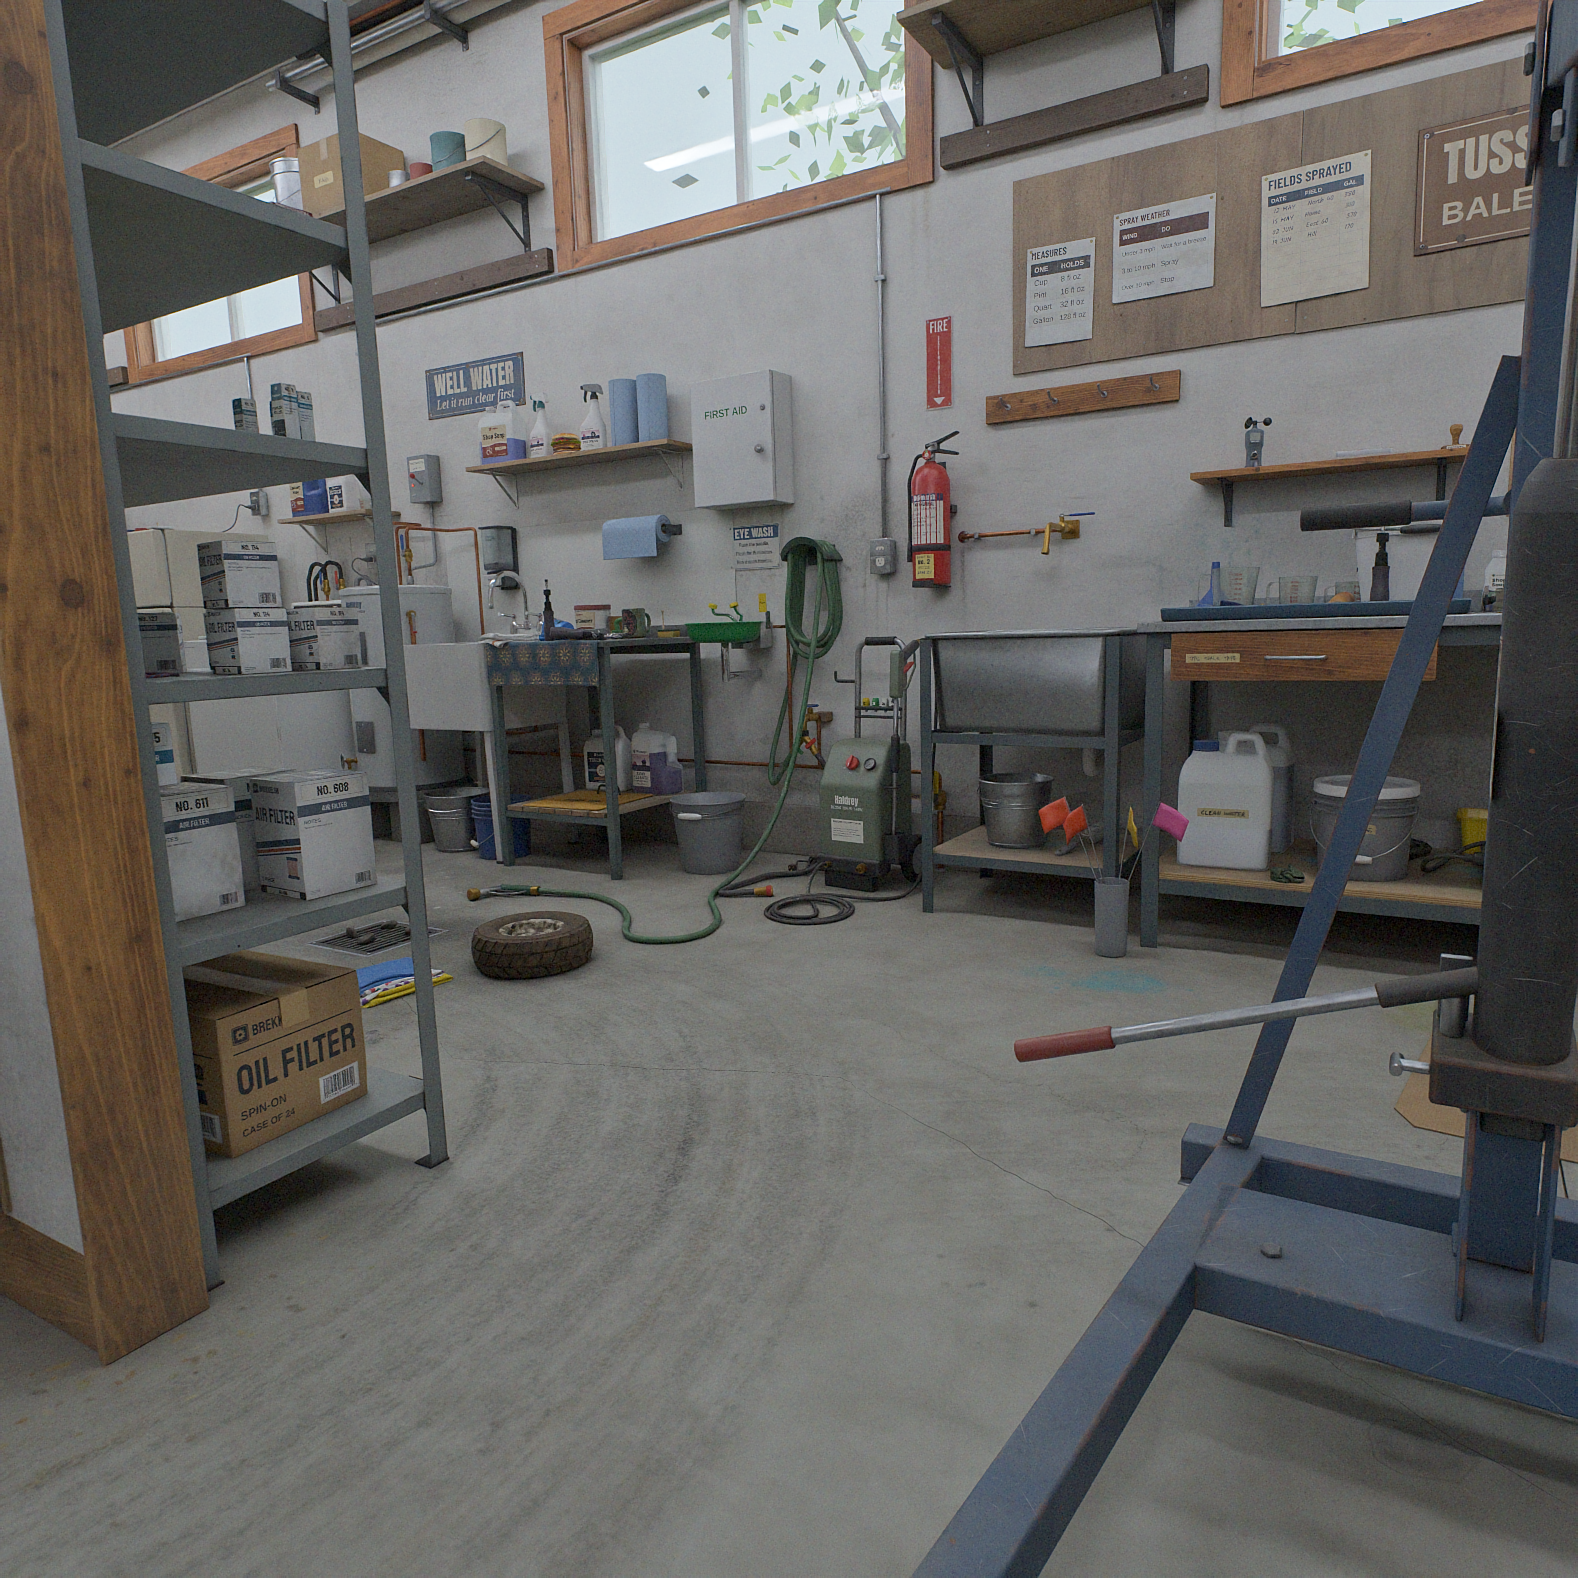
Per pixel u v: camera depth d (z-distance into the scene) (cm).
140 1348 140.7
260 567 161.2
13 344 122.3
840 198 378.0
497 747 415.8
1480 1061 105.2
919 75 357.2
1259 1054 144.7
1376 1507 110.0
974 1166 180.8
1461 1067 105.8
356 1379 133.6
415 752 475.4
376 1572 106.0
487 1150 191.6
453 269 478.5
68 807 129.8
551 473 467.1
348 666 173.2
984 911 337.5
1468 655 304.1
